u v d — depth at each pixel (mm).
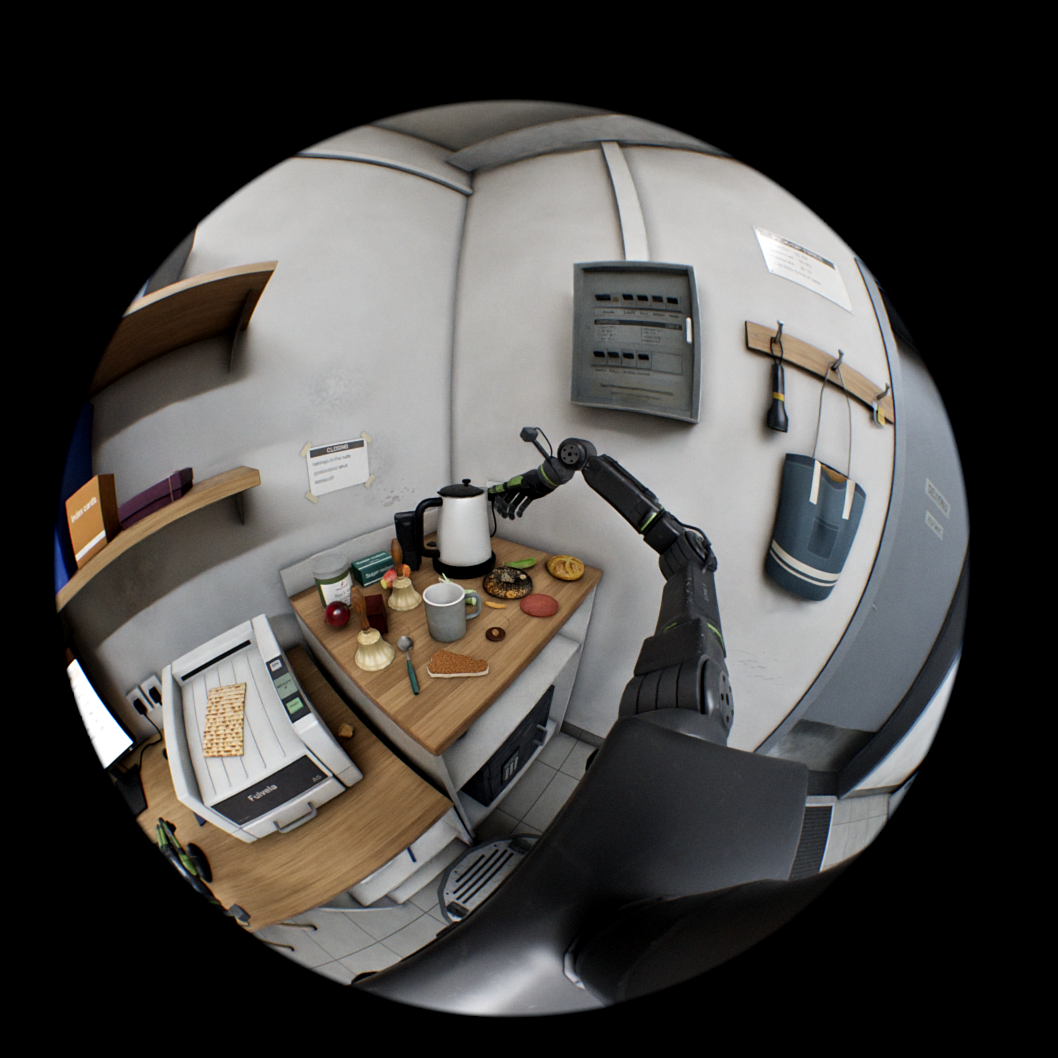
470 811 815
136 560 220
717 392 505
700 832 75
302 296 376
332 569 579
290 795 262
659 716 180
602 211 363
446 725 398
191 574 387
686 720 166
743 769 101
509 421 859
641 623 850
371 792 384
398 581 646
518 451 883
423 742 368
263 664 416
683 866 60
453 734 388
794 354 312
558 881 67
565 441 538
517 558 901
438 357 832
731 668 705
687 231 284
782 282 210
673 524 469
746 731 708
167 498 199
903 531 258
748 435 499
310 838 246
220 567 463
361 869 227
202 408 306
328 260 355
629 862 71
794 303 228
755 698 668
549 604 686
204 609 429
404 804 376
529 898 59
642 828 88
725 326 408
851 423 276
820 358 259
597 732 1135
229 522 466
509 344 750
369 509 829
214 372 291
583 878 67
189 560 378
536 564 871
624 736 141
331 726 498
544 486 610
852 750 421
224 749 221
